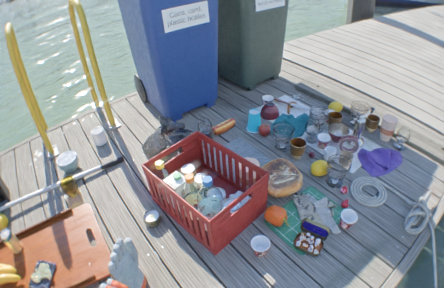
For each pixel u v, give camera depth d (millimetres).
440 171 1286
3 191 1203
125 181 1368
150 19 1310
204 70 1669
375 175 1308
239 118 1744
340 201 1207
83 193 1310
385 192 1206
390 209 1144
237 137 1599
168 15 1344
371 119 1582
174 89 1616
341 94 1864
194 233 1078
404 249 978
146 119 1793
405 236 1025
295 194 1272
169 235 1120
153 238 1110
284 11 1804
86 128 1751
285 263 998
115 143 1613
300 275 955
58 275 922
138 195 1295
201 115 1789
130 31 1567
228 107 1847
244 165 1150
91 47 1427
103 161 1492
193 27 1469
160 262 1023
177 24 1395
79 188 1337
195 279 967
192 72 1627
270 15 1743
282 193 1168
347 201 1162
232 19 1704
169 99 1635
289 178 1198
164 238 1109
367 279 908
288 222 1138
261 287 931
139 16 1332
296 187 1173
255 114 1563
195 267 1005
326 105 1818
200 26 1491
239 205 1083
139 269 908
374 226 1086
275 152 1487
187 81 1640
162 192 1106
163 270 996
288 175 1211
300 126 1624
